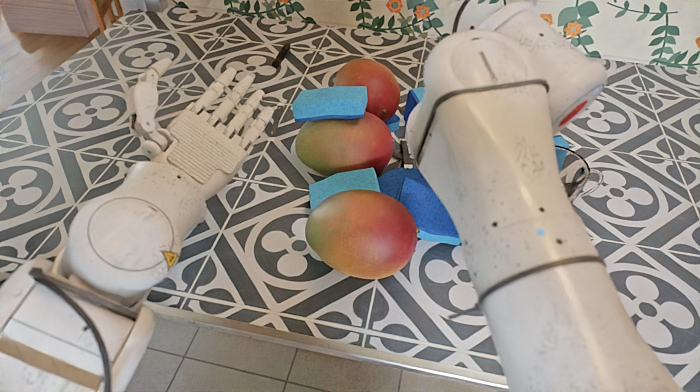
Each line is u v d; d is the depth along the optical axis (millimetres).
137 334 328
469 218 320
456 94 319
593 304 269
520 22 375
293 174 762
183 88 929
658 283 630
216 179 464
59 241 655
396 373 1328
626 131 865
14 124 836
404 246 568
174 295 599
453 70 330
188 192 408
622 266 648
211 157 470
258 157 790
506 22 376
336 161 691
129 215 358
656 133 863
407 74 986
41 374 290
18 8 2572
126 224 353
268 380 1306
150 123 440
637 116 900
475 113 316
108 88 923
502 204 303
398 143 825
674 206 732
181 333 1398
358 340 561
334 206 593
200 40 1067
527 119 318
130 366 319
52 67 2416
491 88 323
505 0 1011
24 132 821
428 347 557
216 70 979
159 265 353
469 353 553
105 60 996
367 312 588
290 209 708
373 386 1301
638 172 786
